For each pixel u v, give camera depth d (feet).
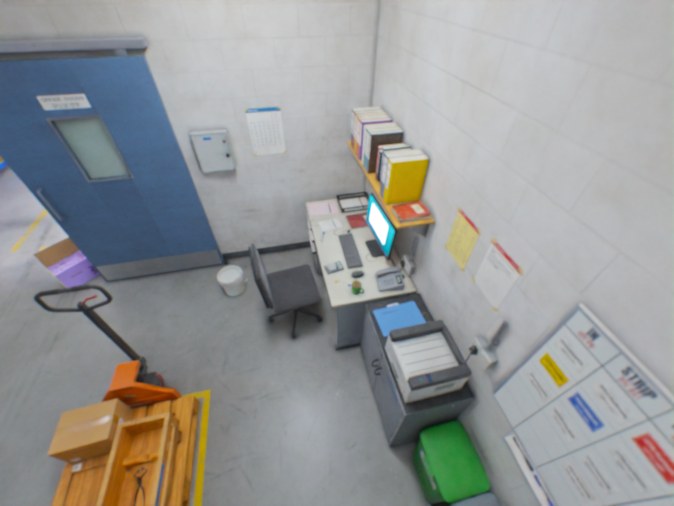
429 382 5.205
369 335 7.434
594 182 3.003
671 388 2.630
